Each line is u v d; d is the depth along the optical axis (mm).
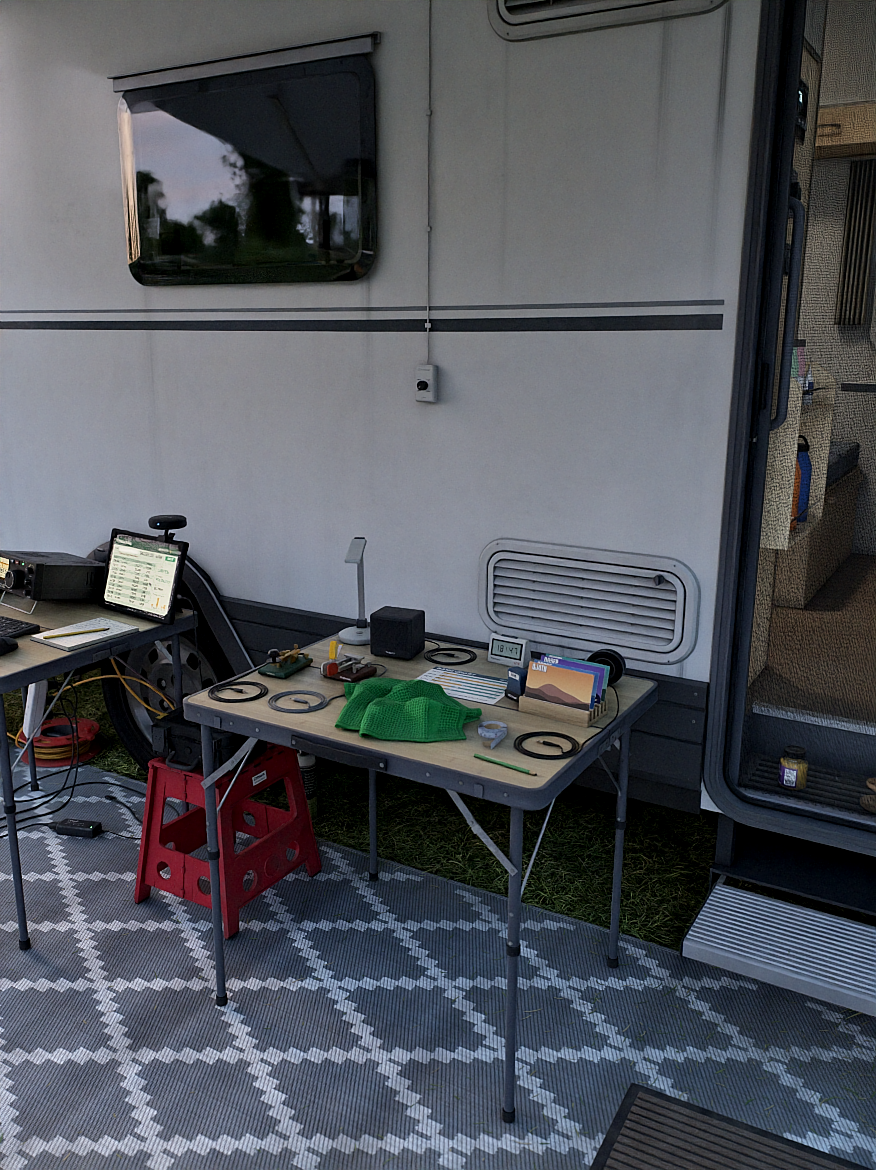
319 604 2616
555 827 2908
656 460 2075
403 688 1944
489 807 3045
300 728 1854
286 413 2539
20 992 2170
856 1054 2004
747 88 1839
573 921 2448
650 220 1978
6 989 2180
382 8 2173
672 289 1985
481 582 2336
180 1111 1845
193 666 3034
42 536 3129
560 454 2181
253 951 2324
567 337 2117
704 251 1938
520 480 2244
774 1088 1912
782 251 1908
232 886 2373
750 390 1951
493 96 2088
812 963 1918
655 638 2155
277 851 2513
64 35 2650
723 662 2086
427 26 2129
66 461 2999
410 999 2157
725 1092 1901
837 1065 1974
